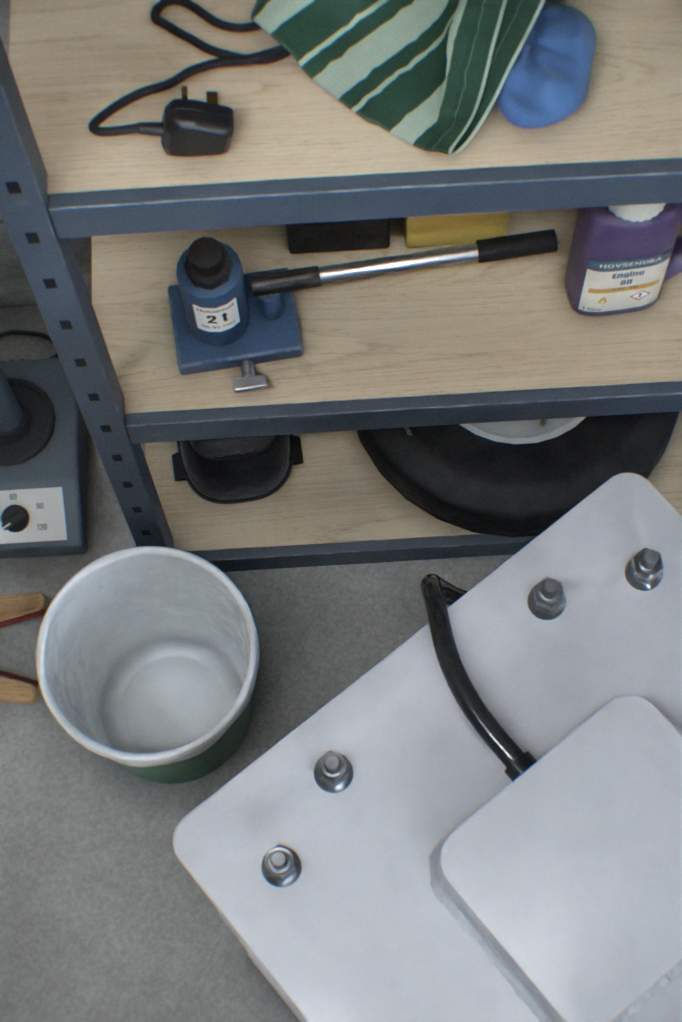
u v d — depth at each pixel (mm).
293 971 1224
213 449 2088
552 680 1290
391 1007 1215
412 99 1344
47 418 2187
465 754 1273
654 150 1330
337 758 1233
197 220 1346
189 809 2113
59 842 2101
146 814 2111
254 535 2120
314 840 1254
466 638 1301
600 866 1187
